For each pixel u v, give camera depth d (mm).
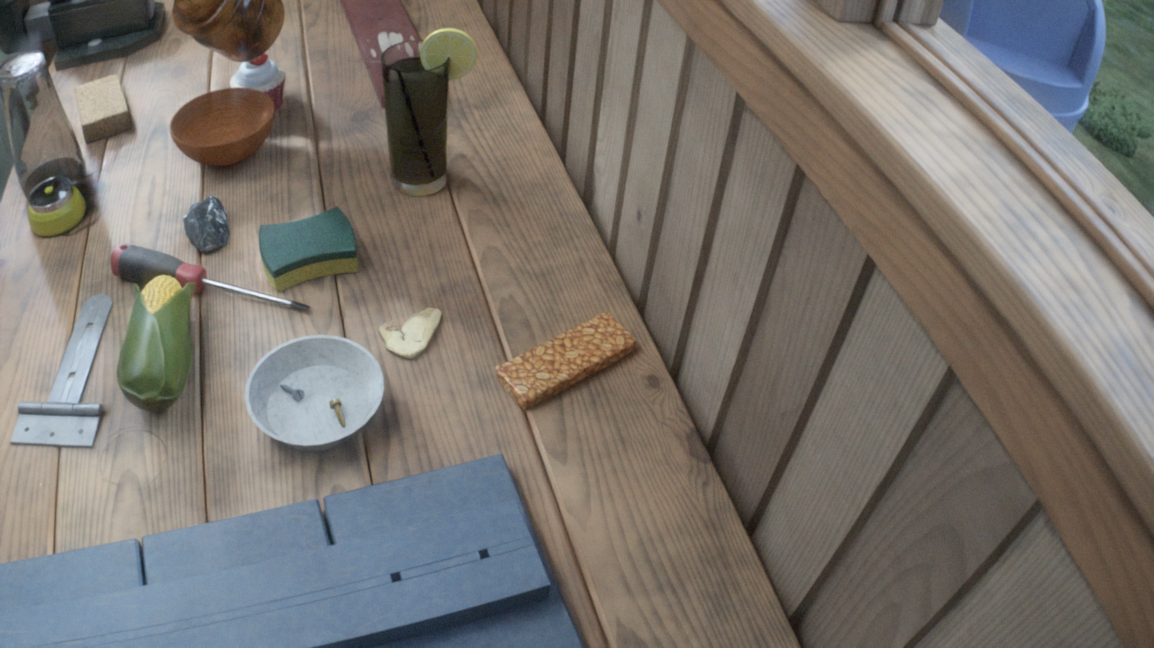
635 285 823
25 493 581
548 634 532
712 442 710
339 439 622
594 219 911
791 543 587
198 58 1063
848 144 440
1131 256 325
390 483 606
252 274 773
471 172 903
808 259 515
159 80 1020
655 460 659
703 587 582
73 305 731
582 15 837
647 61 702
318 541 567
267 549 558
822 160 467
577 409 690
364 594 519
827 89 425
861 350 473
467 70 795
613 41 768
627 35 733
